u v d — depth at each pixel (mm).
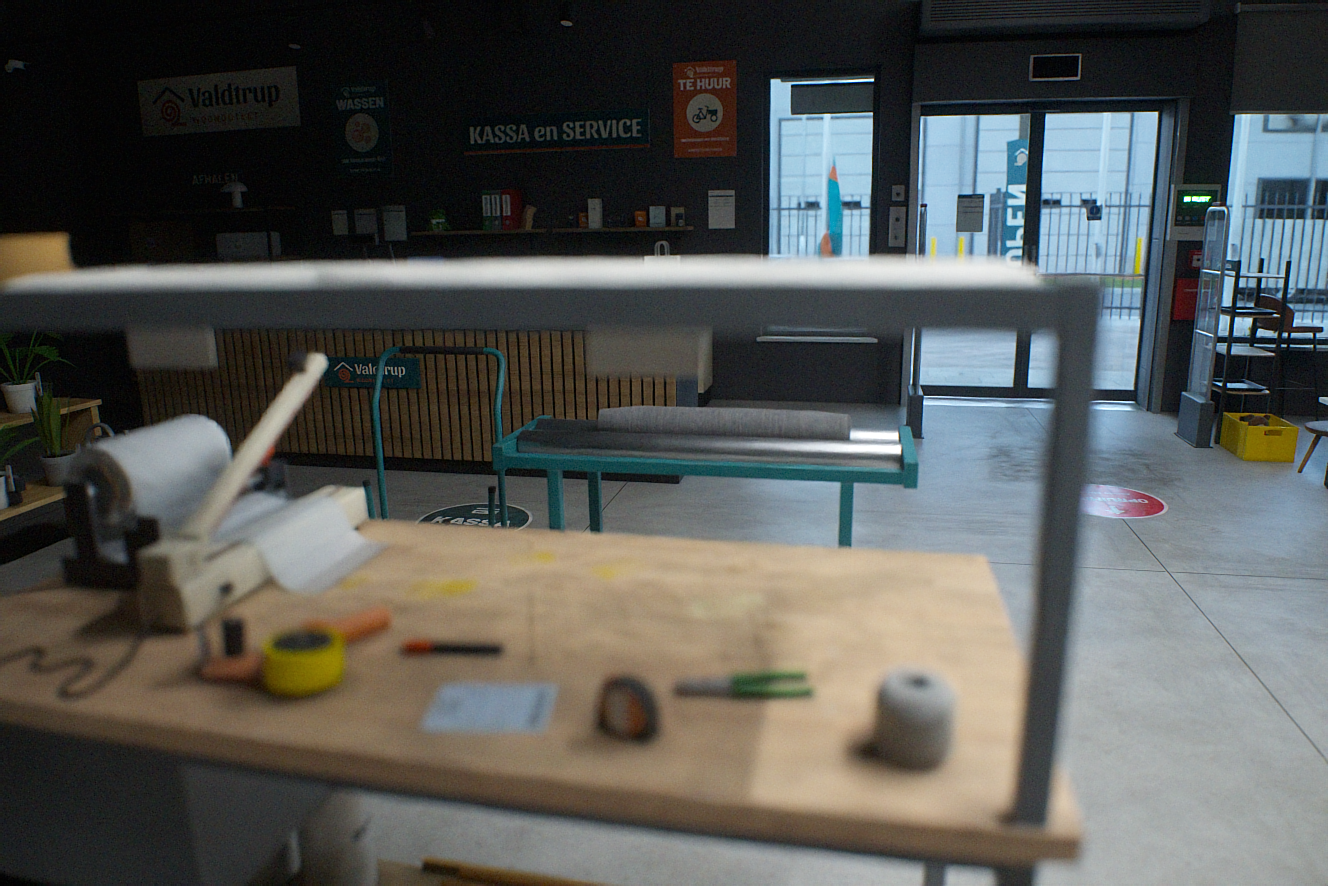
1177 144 6148
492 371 5066
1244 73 6006
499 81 7171
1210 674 2808
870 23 6482
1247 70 5997
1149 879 1929
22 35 7456
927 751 923
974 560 1514
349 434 5363
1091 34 6162
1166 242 6382
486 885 1658
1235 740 2441
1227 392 5601
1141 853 2013
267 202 7866
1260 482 4839
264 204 7372
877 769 940
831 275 804
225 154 7847
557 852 2079
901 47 6475
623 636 1261
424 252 7652
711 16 6709
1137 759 2376
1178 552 3854
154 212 7620
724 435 2788
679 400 4969
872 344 7020
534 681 1139
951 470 5203
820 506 4596
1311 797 2176
